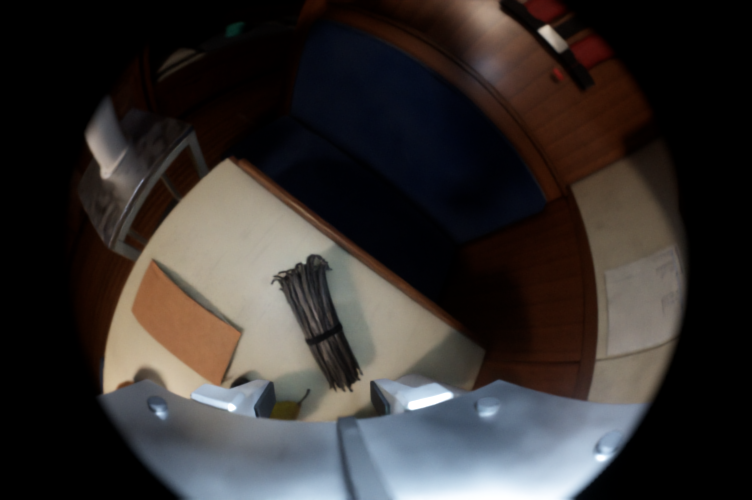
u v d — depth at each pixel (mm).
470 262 707
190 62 379
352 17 266
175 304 168
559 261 354
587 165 313
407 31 272
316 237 301
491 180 516
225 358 187
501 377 319
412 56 337
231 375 188
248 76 979
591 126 218
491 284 543
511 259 524
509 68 266
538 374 248
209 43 424
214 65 582
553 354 246
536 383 238
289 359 234
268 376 212
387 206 713
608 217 237
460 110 396
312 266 245
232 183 256
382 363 291
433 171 610
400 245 691
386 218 696
